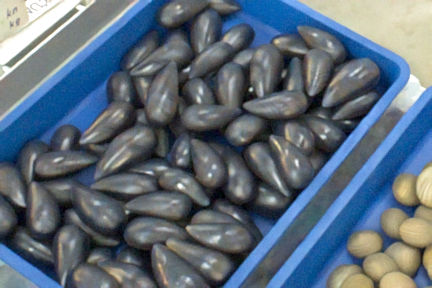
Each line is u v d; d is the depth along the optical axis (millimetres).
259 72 1017
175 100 990
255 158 955
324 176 944
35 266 913
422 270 939
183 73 1043
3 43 1069
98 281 854
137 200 919
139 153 961
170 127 1005
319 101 1059
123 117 983
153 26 1092
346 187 938
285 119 986
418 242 929
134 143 960
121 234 940
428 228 936
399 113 1061
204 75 1039
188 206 918
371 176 955
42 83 1029
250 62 1054
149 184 940
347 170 1010
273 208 948
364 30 1187
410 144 1014
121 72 1032
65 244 888
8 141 963
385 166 977
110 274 869
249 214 964
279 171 937
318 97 1029
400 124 990
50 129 1007
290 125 977
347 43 1066
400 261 922
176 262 864
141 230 896
